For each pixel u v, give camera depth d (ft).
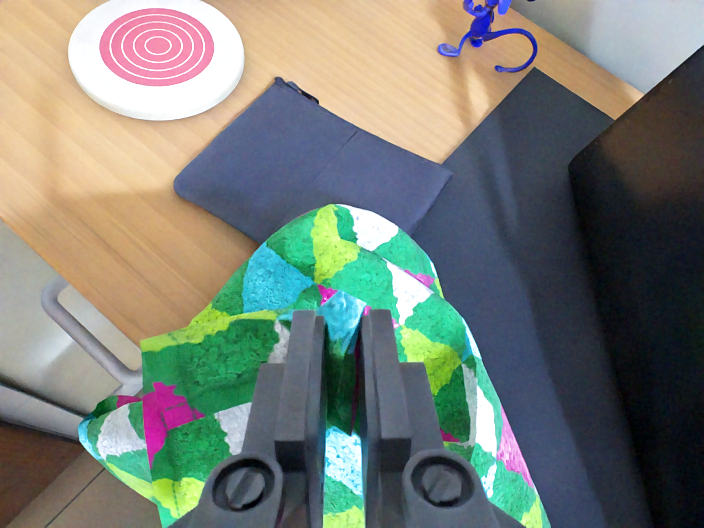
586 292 0.876
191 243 0.818
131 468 0.676
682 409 0.664
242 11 1.072
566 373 0.803
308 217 0.690
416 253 0.784
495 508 0.248
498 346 0.806
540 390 0.784
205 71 0.941
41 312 2.022
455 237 0.885
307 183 0.849
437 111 1.030
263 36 1.049
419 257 0.788
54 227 0.794
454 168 0.954
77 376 2.638
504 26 1.184
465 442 0.639
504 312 0.834
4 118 0.867
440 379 0.702
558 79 1.131
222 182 0.829
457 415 0.675
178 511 0.540
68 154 0.855
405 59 1.083
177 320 0.759
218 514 0.226
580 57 1.176
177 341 0.379
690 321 0.665
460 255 0.870
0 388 2.068
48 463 2.847
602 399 0.793
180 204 0.846
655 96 0.773
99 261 0.781
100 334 2.541
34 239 0.780
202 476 0.516
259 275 0.691
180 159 0.885
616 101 1.128
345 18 1.112
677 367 0.677
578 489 0.726
